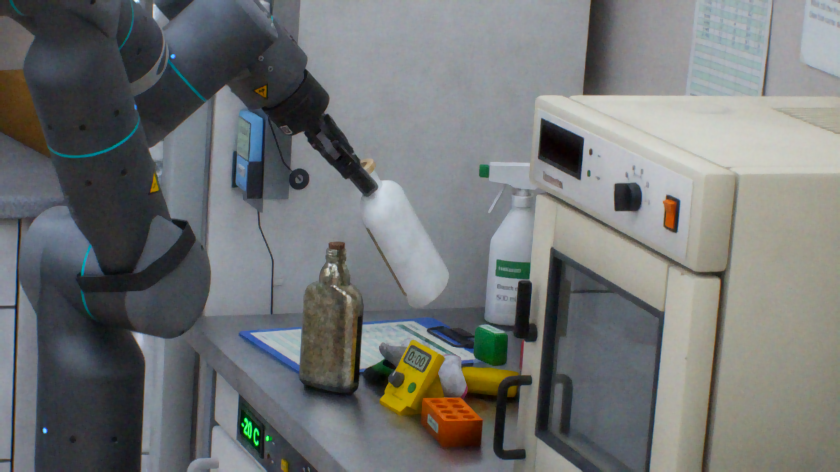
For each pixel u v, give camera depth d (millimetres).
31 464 4395
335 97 3616
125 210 2637
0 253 4282
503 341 3305
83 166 2598
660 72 3626
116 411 2770
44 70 2540
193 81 2860
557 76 3743
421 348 3192
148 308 2679
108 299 2704
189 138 3546
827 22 3183
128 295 2686
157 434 3650
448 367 3257
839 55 3157
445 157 3705
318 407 3172
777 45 3307
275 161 3602
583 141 2698
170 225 2689
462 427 3050
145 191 2646
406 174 3688
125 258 2669
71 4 2496
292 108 3013
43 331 2763
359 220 3677
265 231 3625
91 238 2664
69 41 2526
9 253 4288
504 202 3760
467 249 3755
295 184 3621
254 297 3643
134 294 2681
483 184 3739
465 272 3763
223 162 3575
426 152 3691
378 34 3618
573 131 2723
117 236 2652
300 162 3619
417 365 3182
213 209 3586
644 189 2566
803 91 3246
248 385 3282
